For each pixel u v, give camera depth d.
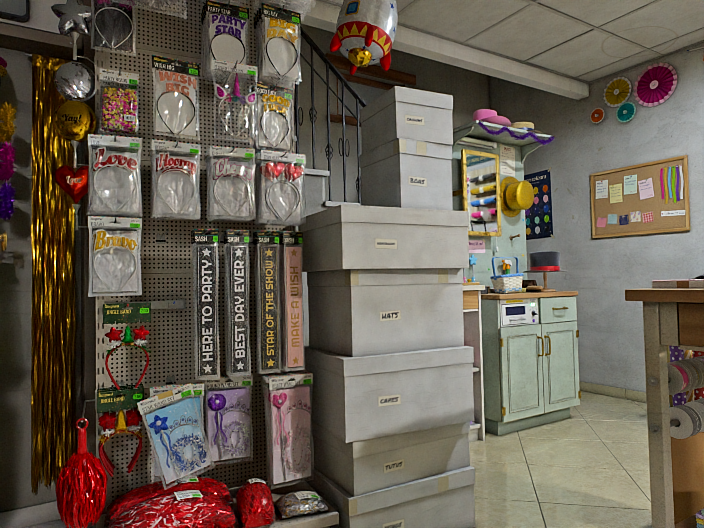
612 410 3.568
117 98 1.620
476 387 3.002
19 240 2.050
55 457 2.028
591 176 4.117
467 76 4.912
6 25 1.941
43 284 2.088
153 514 1.483
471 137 3.489
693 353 1.777
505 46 3.463
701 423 1.407
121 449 1.741
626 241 3.889
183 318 1.848
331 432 1.797
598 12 3.044
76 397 2.133
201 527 1.521
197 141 1.896
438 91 4.705
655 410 1.356
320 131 4.025
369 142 2.147
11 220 2.039
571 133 4.289
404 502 1.794
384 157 2.032
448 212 1.907
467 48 3.438
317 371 1.914
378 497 1.742
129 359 1.764
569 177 4.304
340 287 1.819
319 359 1.887
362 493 1.723
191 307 1.861
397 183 1.960
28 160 2.078
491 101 5.039
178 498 1.532
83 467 1.423
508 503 2.131
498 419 3.021
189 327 1.883
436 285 1.929
